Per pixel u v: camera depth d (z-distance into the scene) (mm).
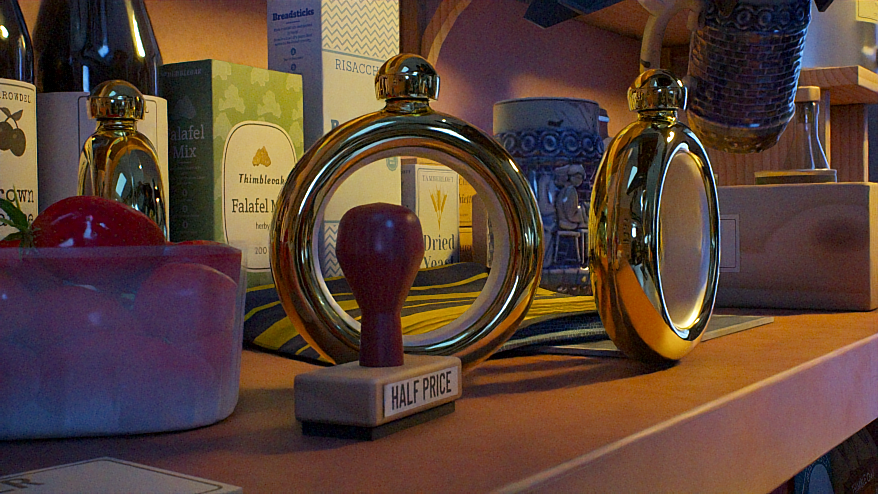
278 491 250
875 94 1179
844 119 1276
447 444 301
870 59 1162
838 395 503
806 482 730
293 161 693
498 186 405
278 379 433
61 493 242
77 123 568
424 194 806
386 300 327
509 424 330
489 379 426
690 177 478
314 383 313
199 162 632
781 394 429
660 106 451
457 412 352
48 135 571
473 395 387
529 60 1492
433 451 292
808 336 567
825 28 1139
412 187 797
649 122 445
